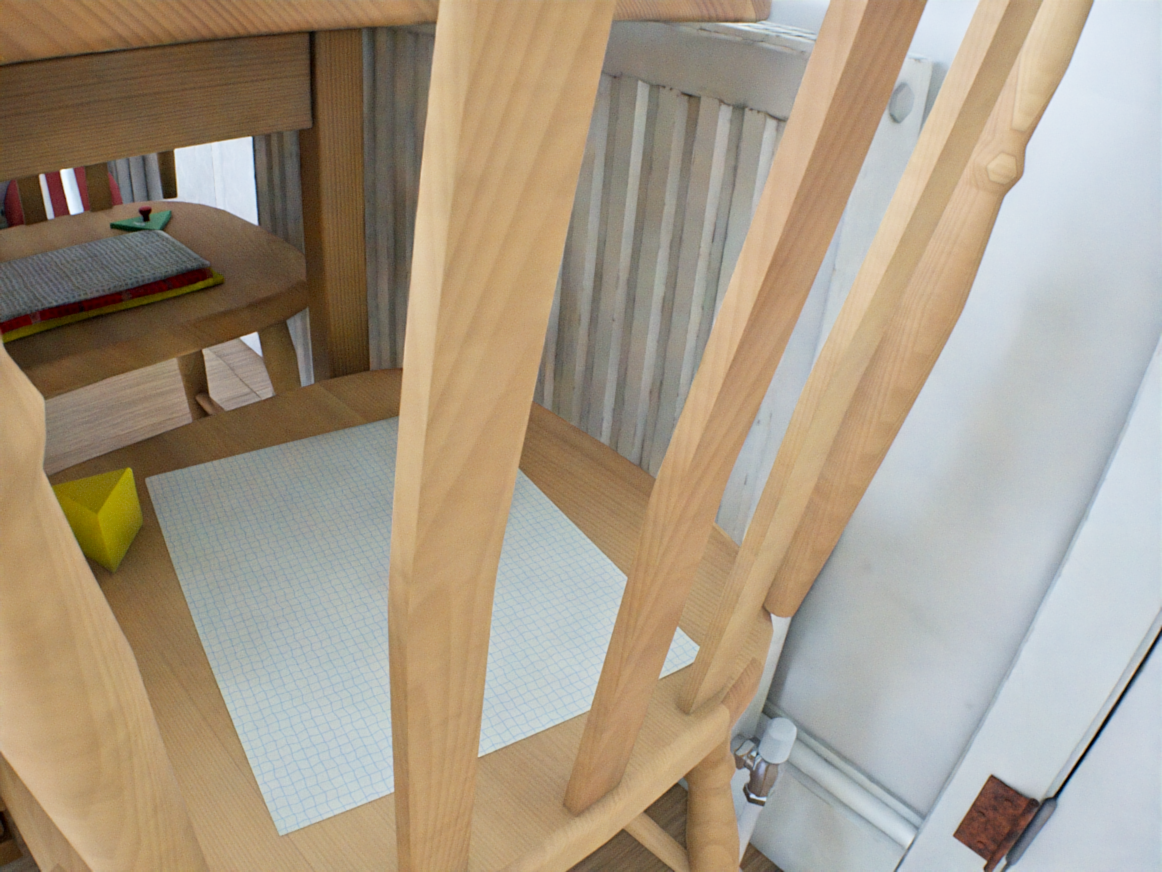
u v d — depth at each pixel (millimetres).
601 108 563
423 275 139
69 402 1442
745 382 224
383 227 815
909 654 634
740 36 464
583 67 127
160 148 498
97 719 141
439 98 120
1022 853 594
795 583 439
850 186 196
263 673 397
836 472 398
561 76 125
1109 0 393
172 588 441
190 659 401
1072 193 443
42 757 138
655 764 373
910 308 345
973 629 584
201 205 977
